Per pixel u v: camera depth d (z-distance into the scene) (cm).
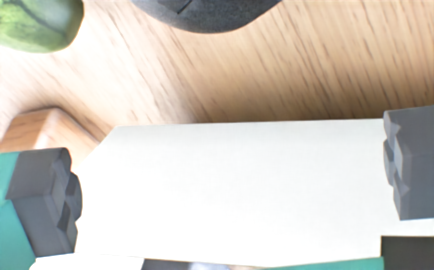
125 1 31.9
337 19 29.3
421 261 10.0
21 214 14.1
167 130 32.9
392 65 30.7
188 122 38.9
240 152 29.5
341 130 28.8
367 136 27.9
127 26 33.3
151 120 39.8
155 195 28.4
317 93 33.7
